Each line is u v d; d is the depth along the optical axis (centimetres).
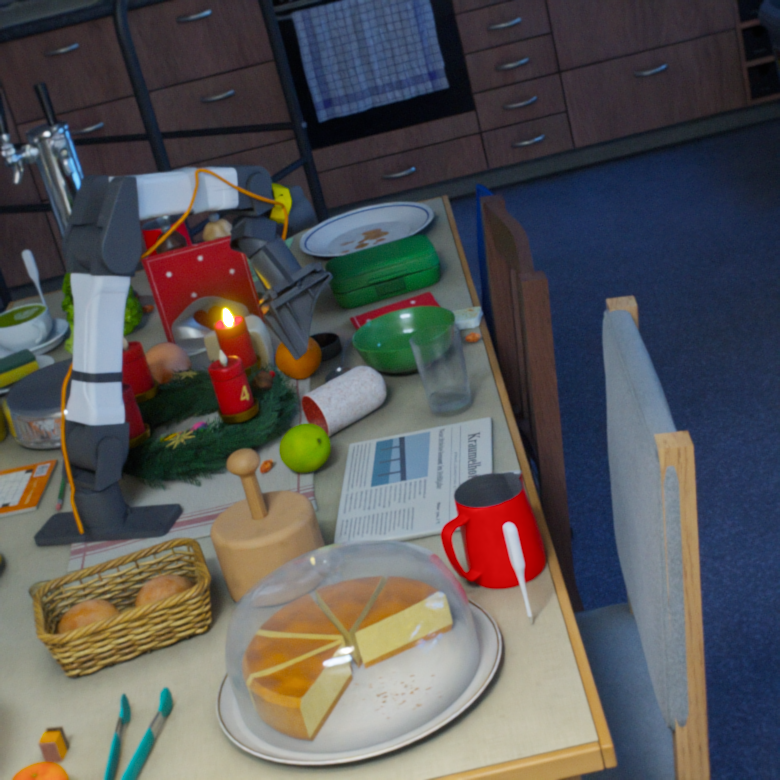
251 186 218.6
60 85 520.3
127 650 179.8
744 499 325.5
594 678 199.4
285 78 363.4
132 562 202.9
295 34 517.7
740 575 300.9
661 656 170.4
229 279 265.4
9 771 166.9
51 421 238.7
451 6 516.7
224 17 514.2
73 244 205.6
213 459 218.4
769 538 310.1
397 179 539.2
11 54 515.4
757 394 366.1
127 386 219.1
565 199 524.2
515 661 163.1
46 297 313.0
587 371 399.3
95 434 205.5
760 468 335.3
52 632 182.9
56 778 156.7
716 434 353.4
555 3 518.1
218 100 525.1
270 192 221.2
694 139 549.1
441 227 294.3
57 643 176.6
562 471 220.6
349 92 520.3
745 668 274.7
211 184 215.2
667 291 433.6
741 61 529.4
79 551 208.8
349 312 265.6
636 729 189.3
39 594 186.5
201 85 522.8
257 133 530.2
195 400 237.9
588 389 389.8
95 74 519.5
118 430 208.1
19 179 282.2
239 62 520.4
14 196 534.5
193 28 515.1
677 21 522.5
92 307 204.2
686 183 510.0
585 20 520.8
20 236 540.3
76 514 207.2
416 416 222.4
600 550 320.9
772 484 328.3
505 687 159.5
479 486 179.8
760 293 417.6
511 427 212.2
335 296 266.4
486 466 202.0
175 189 211.1
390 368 232.6
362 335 240.9
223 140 530.6
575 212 510.2
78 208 206.8
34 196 534.9
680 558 163.8
